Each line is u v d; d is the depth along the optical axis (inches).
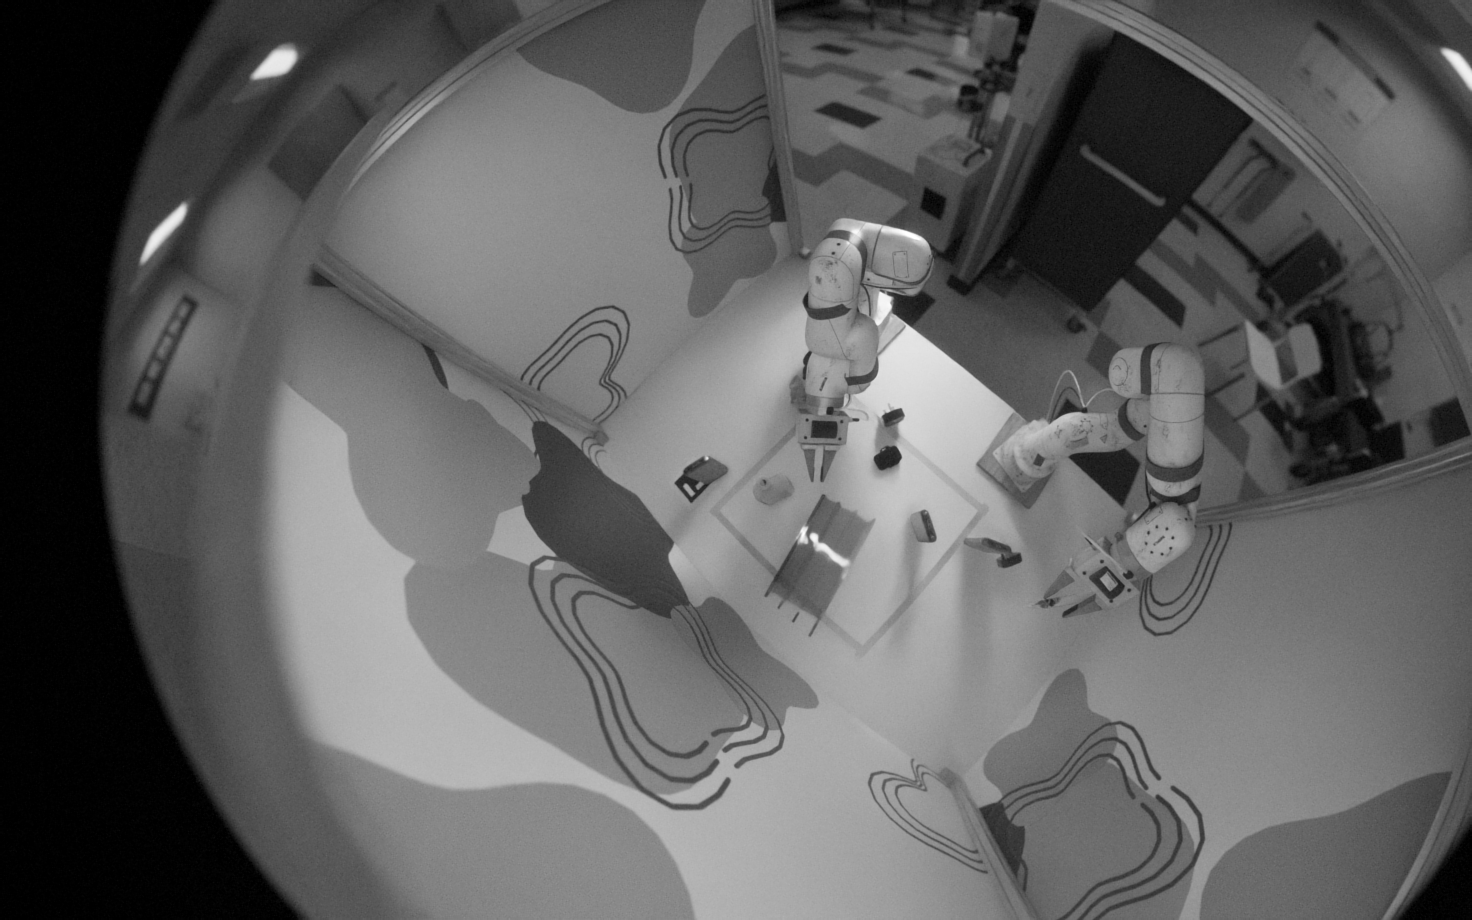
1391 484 6.74
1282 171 61.26
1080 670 24.11
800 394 34.71
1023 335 76.26
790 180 33.38
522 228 17.08
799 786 13.16
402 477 8.23
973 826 16.38
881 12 174.96
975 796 20.03
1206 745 9.45
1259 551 15.25
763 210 34.88
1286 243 75.79
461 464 12.48
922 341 39.33
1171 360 14.17
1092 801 12.32
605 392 33.60
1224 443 66.88
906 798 17.27
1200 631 16.00
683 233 29.12
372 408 8.05
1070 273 65.31
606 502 25.74
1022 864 11.19
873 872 9.04
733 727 14.67
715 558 31.33
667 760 9.62
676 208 26.63
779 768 13.72
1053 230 60.80
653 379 37.68
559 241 20.06
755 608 29.80
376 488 6.65
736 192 30.43
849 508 33.18
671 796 8.04
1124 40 26.84
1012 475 32.89
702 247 32.10
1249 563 15.55
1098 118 38.62
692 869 5.51
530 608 10.71
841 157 98.62
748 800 10.23
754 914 4.79
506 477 15.65
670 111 19.78
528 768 5.11
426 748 3.04
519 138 13.16
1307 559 10.99
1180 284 84.98
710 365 38.25
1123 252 52.78
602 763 7.35
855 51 137.58
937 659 28.14
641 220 24.74
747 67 21.13
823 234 86.06
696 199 27.58
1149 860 6.25
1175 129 31.31
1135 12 6.77
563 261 21.34
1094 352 75.16
